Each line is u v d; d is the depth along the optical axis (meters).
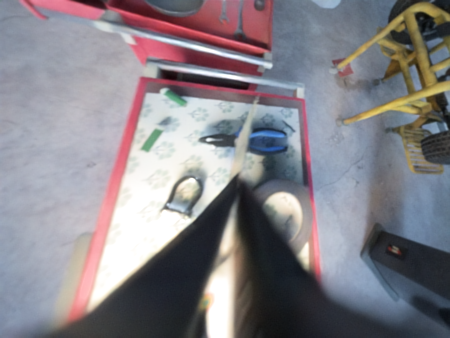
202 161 0.304
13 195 0.690
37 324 0.615
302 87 0.452
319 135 1.356
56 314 0.200
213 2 0.472
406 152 1.145
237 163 0.115
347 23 2.057
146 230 0.247
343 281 1.058
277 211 0.323
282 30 1.594
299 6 1.813
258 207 0.063
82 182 0.775
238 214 0.069
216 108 0.345
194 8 0.428
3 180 0.693
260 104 0.387
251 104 0.377
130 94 0.961
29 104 0.795
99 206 0.770
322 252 1.068
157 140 0.284
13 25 0.868
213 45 0.433
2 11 0.870
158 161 0.280
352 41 1.969
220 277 0.249
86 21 0.405
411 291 0.923
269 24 0.522
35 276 0.646
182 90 0.333
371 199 1.340
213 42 0.423
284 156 0.366
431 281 0.819
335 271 1.060
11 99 0.778
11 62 0.819
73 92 0.869
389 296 1.136
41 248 0.673
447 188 1.735
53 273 0.664
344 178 1.310
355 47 1.952
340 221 1.182
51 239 0.689
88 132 0.840
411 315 1.149
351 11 2.187
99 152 0.831
